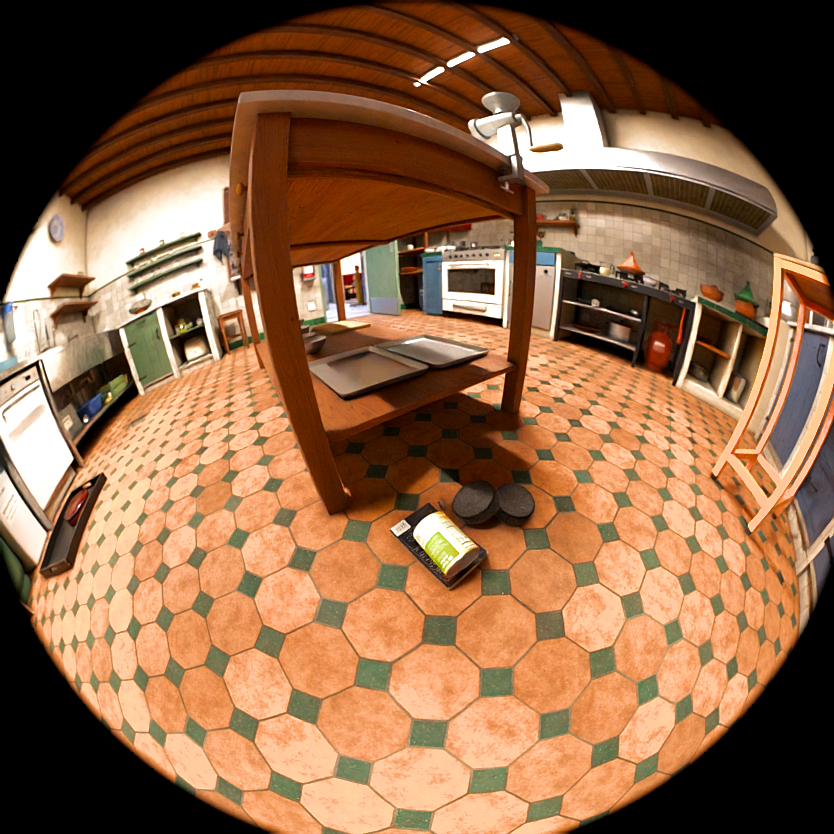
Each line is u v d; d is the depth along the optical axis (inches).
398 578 16.36
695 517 15.32
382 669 10.43
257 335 58.13
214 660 8.14
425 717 7.50
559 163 39.06
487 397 40.49
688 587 9.77
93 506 15.39
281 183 7.72
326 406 22.97
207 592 12.90
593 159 30.06
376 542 19.13
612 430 30.96
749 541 8.58
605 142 27.12
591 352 69.17
